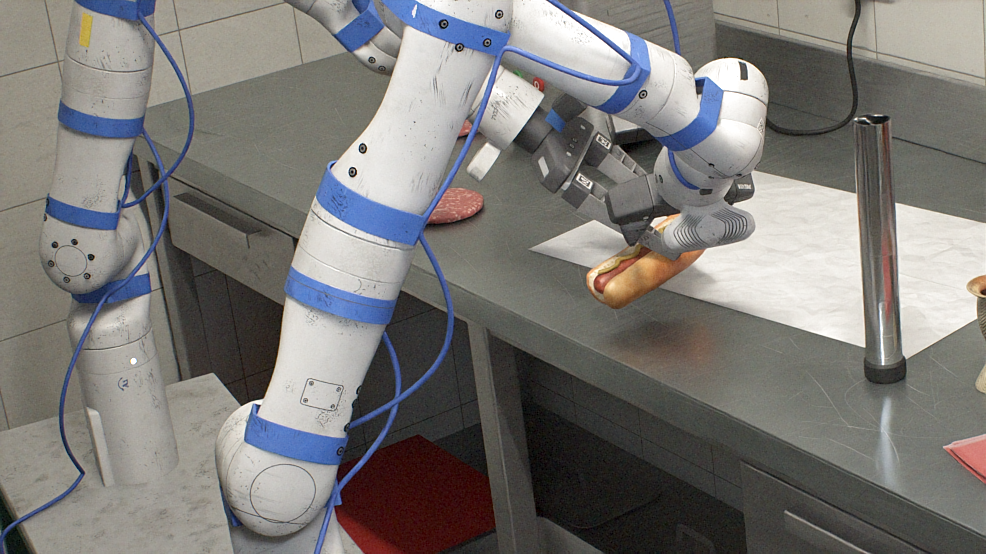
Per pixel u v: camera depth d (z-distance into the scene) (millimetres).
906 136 2716
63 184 2226
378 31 2199
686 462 3468
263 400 1686
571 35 1721
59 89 3129
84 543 2259
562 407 3753
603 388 2279
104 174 2217
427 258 2496
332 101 3138
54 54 3110
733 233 1979
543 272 2418
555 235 2526
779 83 2897
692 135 1788
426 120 1627
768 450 1997
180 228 3158
